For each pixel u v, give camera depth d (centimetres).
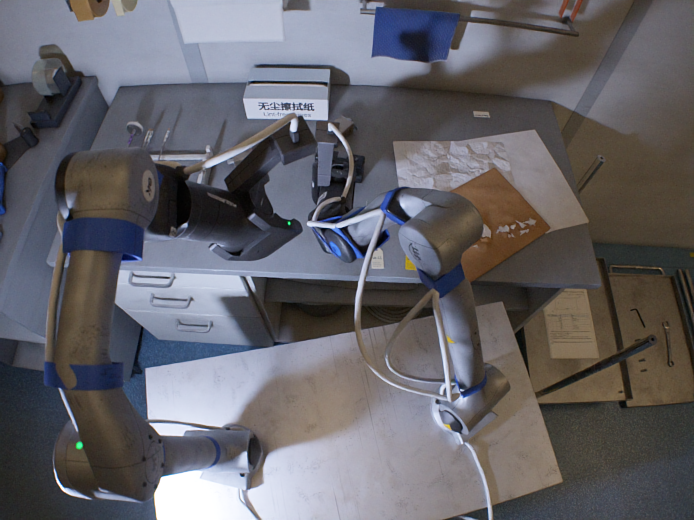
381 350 82.6
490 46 104.4
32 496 133.4
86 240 29.5
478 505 69.9
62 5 91.6
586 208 166.8
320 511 69.1
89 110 114.0
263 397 77.8
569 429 152.5
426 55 99.4
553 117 115.6
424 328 84.8
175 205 41.0
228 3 81.0
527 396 78.9
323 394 78.4
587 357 153.2
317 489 70.8
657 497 139.4
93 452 27.0
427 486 71.4
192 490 69.7
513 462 73.3
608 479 143.5
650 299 177.8
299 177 102.7
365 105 114.5
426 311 162.2
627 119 122.1
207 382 78.6
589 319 160.2
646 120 121.4
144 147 102.3
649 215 168.1
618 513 137.4
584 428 152.6
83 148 113.3
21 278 90.1
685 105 113.5
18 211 91.0
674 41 94.8
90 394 26.8
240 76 116.2
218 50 108.1
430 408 77.7
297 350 82.1
